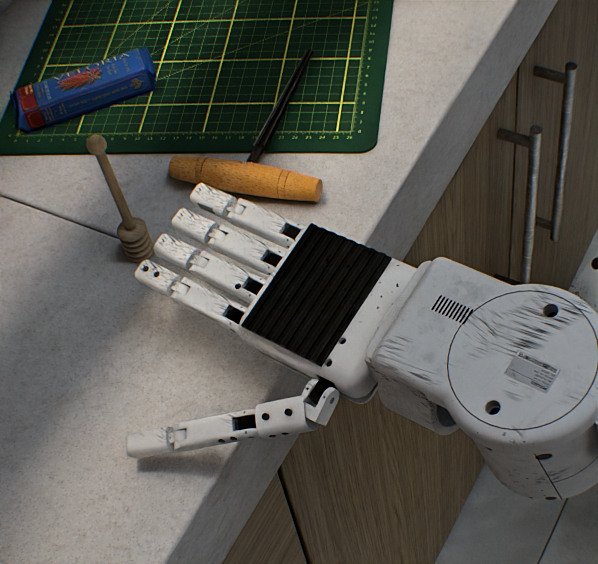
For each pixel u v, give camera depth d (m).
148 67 0.787
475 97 0.809
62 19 0.870
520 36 0.865
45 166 0.775
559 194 1.115
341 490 0.898
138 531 0.600
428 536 1.306
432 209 0.808
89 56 0.837
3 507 0.618
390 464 1.015
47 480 0.625
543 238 1.312
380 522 1.060
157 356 0.666
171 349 0.668
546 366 0.471
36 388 0.663
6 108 0.814
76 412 0.650
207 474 0.616
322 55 0.805
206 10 0.853
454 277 0.507
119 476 0.621
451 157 0.807
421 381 0.490
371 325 0.562
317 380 0.569
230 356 0.660
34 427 0.647
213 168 0.723
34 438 0.642
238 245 0.623
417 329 0.502
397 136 0.751
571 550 1.525
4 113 0.811
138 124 0.784
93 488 0.618
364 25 0.820
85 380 0.662
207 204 0.645
